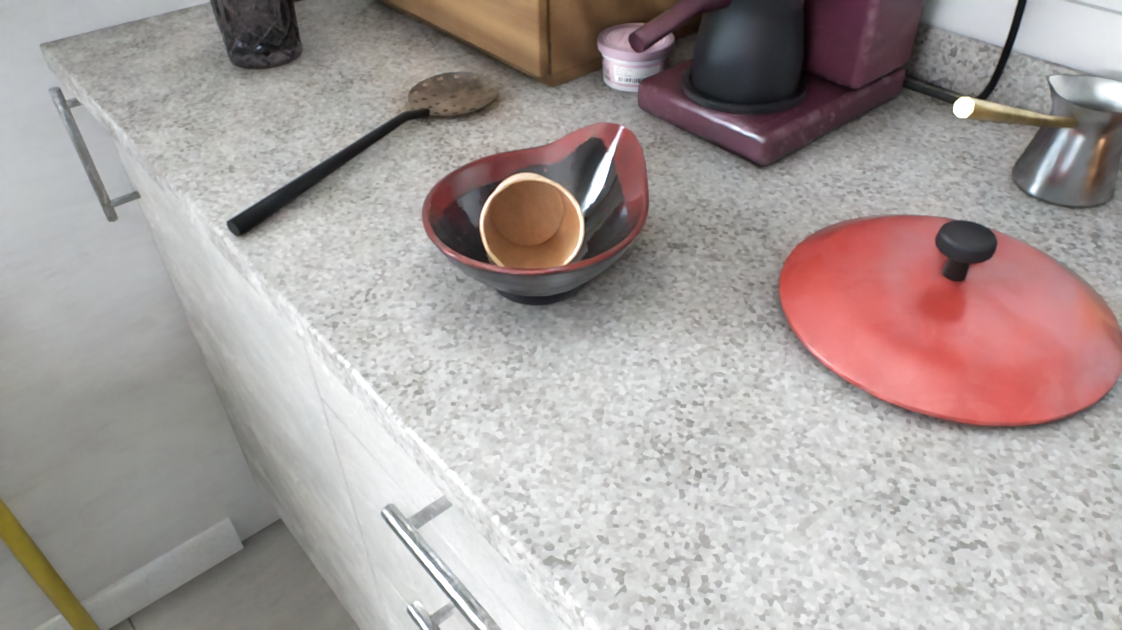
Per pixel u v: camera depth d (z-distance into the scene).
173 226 0.909
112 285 1.067
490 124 0.724
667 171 0.658
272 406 0.929
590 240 0.547
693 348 0.498
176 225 0.892
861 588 0.374
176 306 1.142
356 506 0.810
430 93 0.762
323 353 0.519
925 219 0.558
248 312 0.798
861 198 0.623
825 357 0.477
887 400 0.455
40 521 1.168
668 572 0.381
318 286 0.550
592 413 0.458
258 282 0.572
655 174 0.655
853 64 0.681
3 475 1.097
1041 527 0.397
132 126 0.731
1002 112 0.498
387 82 0.794
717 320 0.518
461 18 0.824
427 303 0.535
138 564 1.324
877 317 0.480
